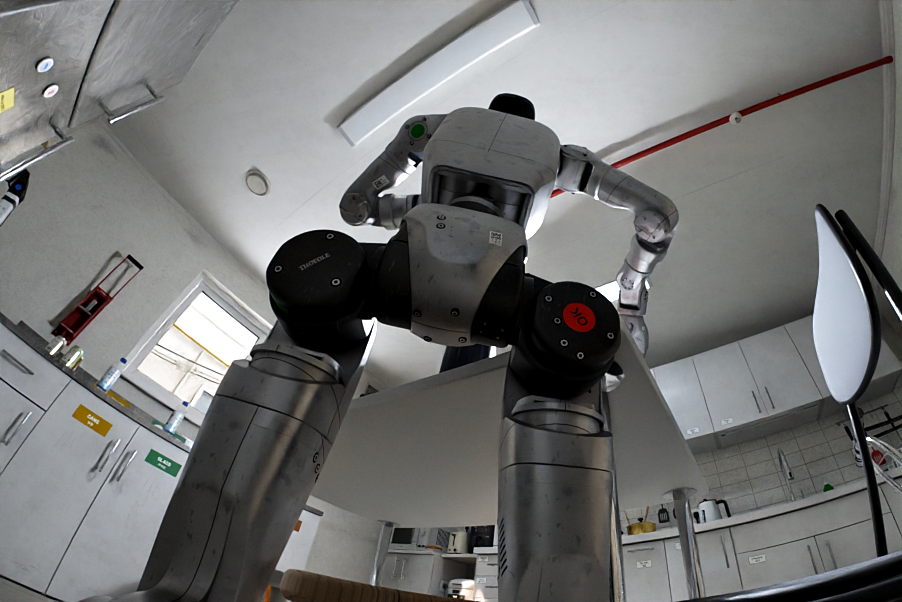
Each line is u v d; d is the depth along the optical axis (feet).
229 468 0.580
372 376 10.964
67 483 2.799
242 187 6.545
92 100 2.166
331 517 7.829
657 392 1.647
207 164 6.125
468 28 4.815
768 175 6.250
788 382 7.090
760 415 6.960
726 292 8.304
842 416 6.804
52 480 2.633
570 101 5.578
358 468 2.524
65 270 4.206
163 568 0.447
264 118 5.596
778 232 7.099
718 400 7.700
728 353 8.366
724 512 6.847
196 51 3.120
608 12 4.627
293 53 4.880
